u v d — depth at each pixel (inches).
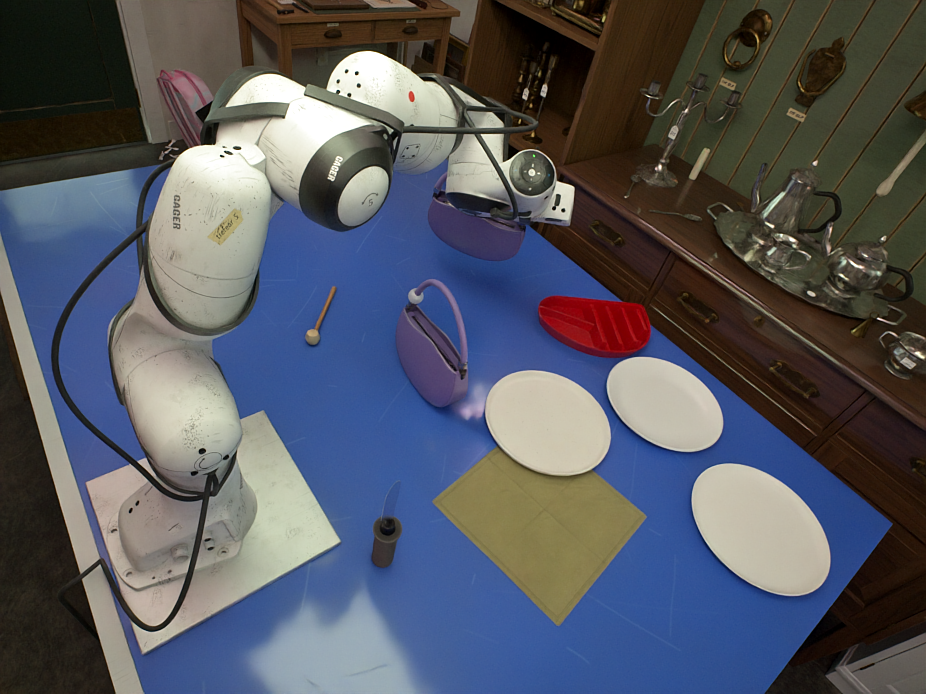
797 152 58.91
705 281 54.00
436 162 27.35
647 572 37.86
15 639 52.20
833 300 51.78
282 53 100.39
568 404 47.12
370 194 21.13
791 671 61.81
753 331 51.77
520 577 36.18
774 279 52.67
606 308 55.28
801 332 47.82
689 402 49.64
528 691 31.55
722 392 51.73
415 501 38.86
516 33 73.15
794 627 36.70
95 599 31.36
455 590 34.95
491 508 39.38
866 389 44.87
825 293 52.42
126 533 31.20
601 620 35.06
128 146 116.31
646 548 39.13
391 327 50.73
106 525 33.80
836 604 54.28
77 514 34.53
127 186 59.52
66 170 106.80
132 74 108.61
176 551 31.19
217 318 22.49
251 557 33.90
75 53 100.92
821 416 49.28
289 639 31.47
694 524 41.14
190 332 22.10
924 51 47.97
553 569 36.92
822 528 42.70
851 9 51.05
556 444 43.86
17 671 50.47
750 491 43.72
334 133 20.46
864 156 54.22
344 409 43.43
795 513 42.87
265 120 20.87
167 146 118.73
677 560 38.85
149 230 21.24
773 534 41.24
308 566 34.53
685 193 62.83
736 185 65.34
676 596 36.97
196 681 29.31
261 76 22.05
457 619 33.73
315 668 30.66
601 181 61.49
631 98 64.68
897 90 50.41
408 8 110.36
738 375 54.57
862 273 49.57
